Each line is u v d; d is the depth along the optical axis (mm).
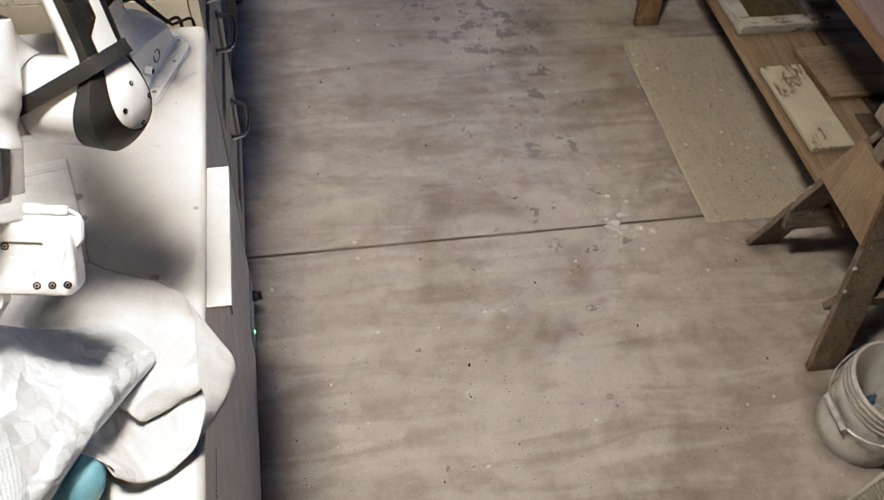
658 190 2431
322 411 1916
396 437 1889
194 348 1031
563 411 1961
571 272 2220
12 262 810
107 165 1220
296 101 2555
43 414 849
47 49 1368
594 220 2341
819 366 2073
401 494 1808
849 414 1842
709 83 2752
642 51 2832
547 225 2317
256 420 1804
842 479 1905
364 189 2350
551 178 2430
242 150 2410
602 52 2813
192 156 1243
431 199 2345
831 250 2335
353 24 2810
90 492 876
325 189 2340
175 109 1303
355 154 2433
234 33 1758
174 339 1037
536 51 2791
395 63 2700
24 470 802
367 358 2011
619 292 2190
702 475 1886
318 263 2178
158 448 954
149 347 1016
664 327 2131
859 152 1805
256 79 2604
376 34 2785
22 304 1043
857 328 2003
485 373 2009
